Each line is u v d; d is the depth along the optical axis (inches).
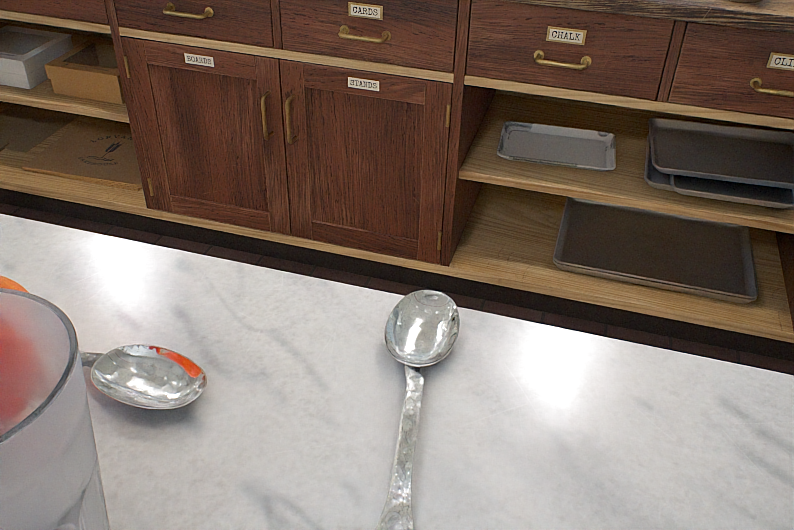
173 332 17.74
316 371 16.84
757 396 16.58
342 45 62.82
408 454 14.63
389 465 14.83
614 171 68.23
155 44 67.85
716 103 56.98
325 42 63.10
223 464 14.75
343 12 61.18
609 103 59.29
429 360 16.96
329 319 18.25
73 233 20.85
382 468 14.77
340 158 69.40
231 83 68.18
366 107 65.70
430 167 67.00
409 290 77.54
